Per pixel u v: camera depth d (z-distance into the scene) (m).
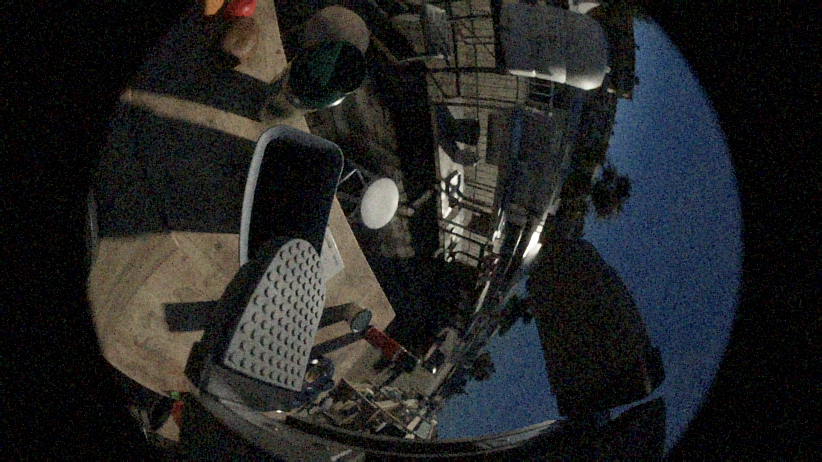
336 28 0.387
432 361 4.885
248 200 0.176
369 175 1.033
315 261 0.072
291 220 0.309
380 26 0.801
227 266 0.265
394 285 2.447
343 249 0.515
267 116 0.192
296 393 0.502
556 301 0.055
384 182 0.983
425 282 3.265
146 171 0.081
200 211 0.195
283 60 0.190
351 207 1.422
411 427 1.681
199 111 0.126
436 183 2.300
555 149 1.436
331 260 0.479
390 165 1.571
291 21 0.423
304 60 0.095
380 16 0.740
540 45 0.647
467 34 1.456
